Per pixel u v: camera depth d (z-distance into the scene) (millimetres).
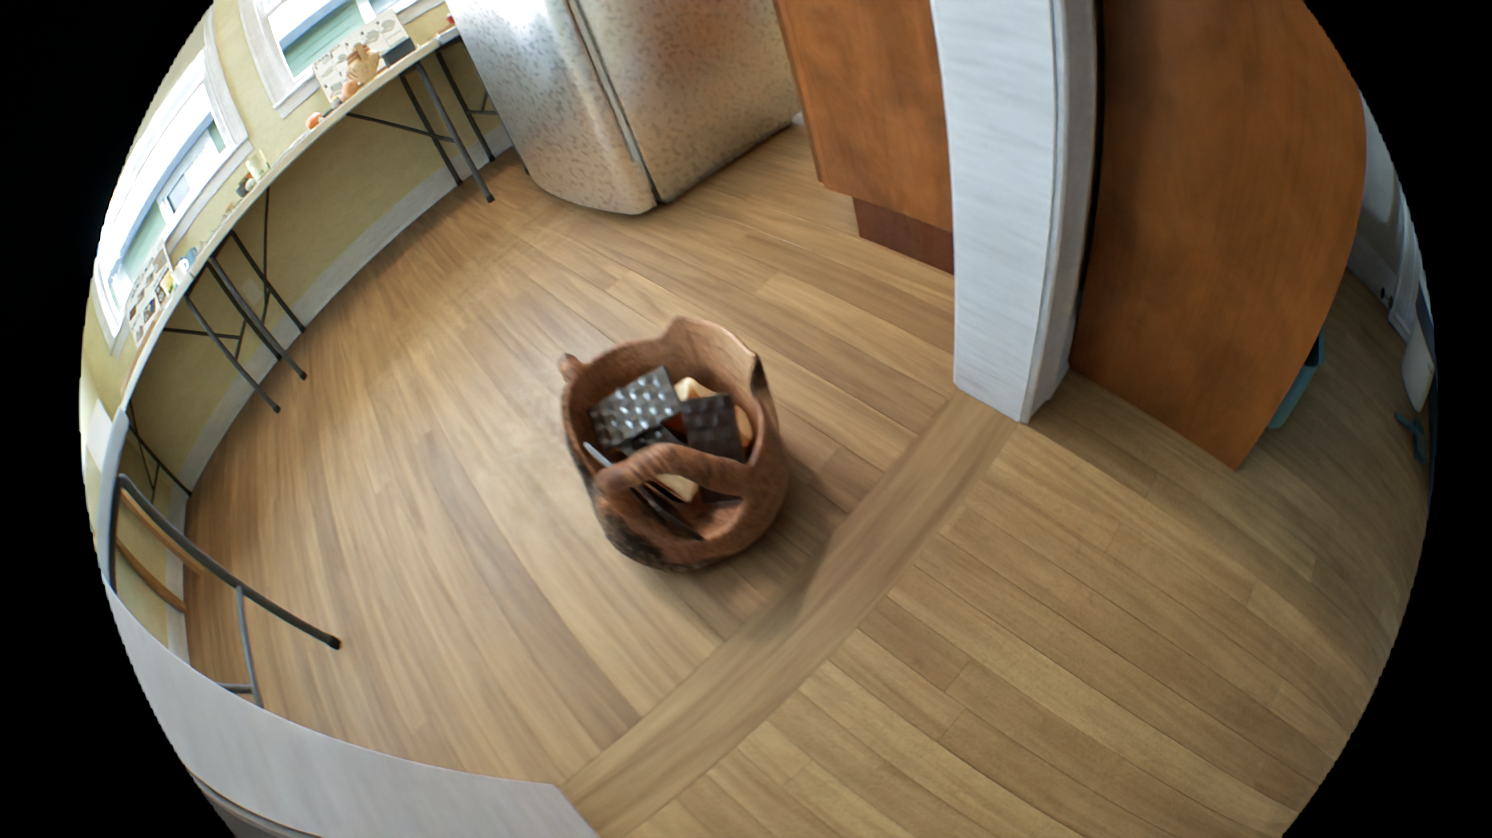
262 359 1736
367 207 1892
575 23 958
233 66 910
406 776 360
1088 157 480
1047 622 619
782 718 637
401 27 1454
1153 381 697
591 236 1445
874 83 810
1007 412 816
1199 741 423
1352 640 330
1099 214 597
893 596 705
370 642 826
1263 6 178
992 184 545
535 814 500
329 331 1713
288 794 180
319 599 918
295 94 1299
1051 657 589
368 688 760
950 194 884
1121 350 719
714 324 777
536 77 1106
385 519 1012
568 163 1351
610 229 1439
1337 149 211
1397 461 420
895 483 806
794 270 1143
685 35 1151
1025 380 733
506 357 1218
